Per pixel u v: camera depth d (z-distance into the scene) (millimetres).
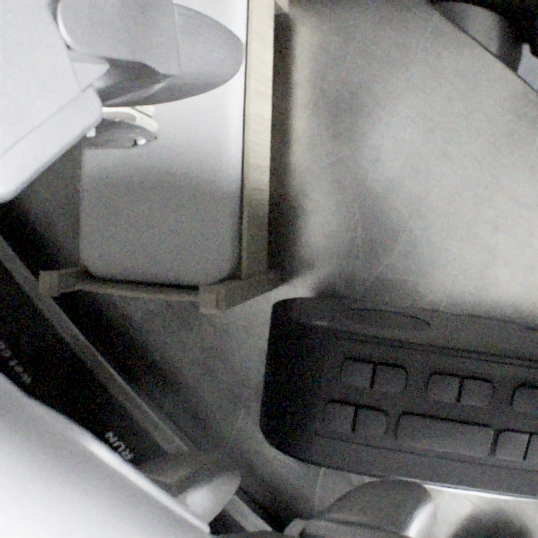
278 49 252
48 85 66
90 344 272
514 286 228
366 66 240
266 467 273
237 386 274
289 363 199
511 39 399
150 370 289
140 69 83
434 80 231
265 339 267
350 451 190
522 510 233
